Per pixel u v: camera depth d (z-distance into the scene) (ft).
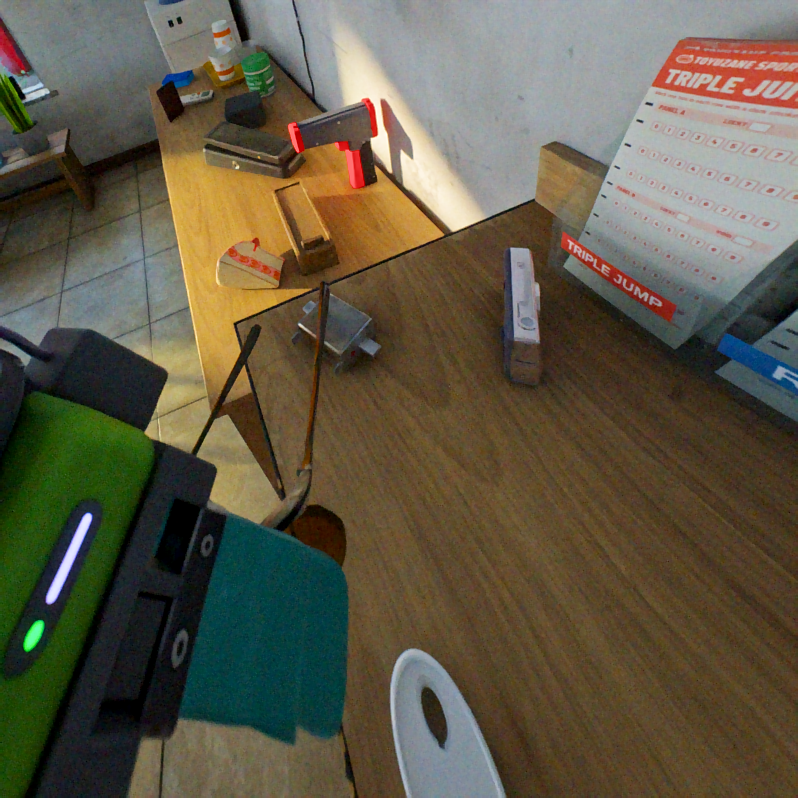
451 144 2.107
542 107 1.475
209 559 0.410
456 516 0.993
